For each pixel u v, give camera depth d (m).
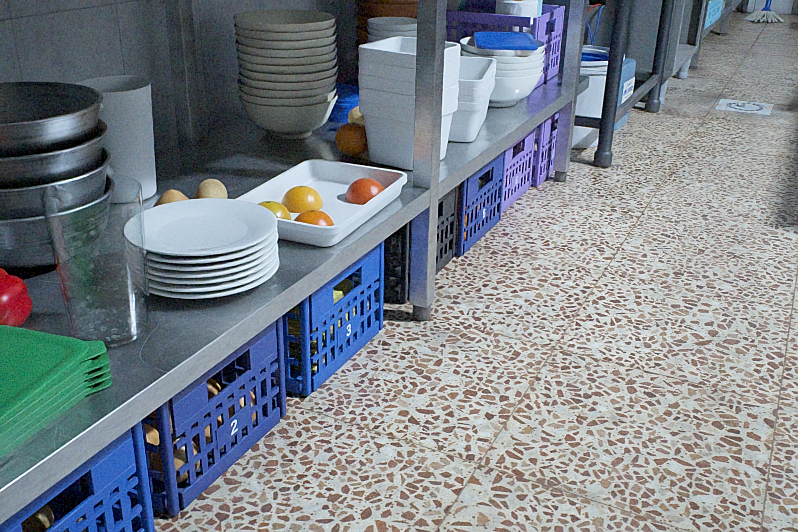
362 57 1.612
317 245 1.306
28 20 1.486
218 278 1.100
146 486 1.087
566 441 1.340
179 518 1.163
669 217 2.264
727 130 3.092
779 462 1.304
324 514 1.175
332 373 1.500
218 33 1.957
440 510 1.187
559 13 2.434
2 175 1.089
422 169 1.560
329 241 1.298
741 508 1.205
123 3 1.676
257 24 1.700
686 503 1.212
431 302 1.692
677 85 3.785
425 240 1.615
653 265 1.974
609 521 1.174
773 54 4.526
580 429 1.371
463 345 1.613
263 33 1.703
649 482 1.253
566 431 1.365
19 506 0.803
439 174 1.592
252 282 1.139
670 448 1.330
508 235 2.126
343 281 1.579
